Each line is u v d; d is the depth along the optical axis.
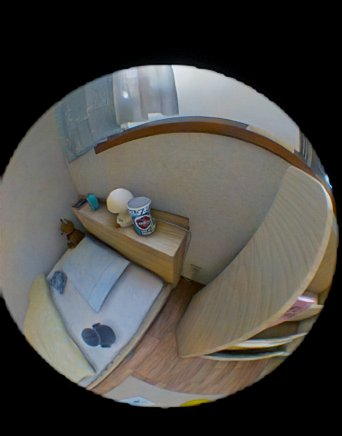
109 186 0.428
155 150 0.220
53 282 0.422
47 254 0.529
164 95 0.068
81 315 0.353
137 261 0.568
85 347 0.215
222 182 0.206
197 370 0.266
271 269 0.072
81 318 0.341
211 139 0.142
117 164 0.308
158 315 0.636
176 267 0.427
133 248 0.430
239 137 0.096
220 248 0.370
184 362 0.345
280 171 0.094
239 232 0.275
